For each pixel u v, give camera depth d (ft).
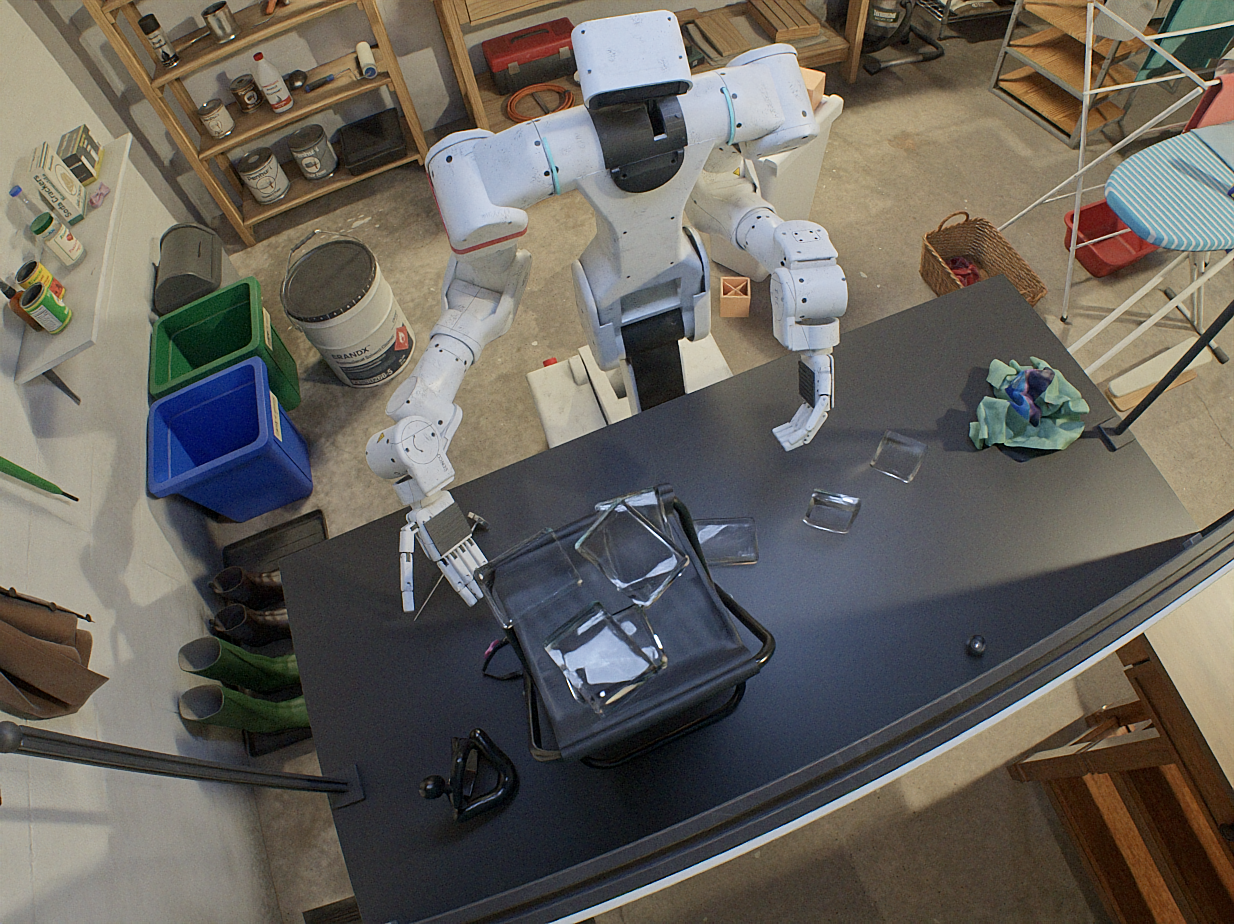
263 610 6.512
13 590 3.144
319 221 9.068
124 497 5.436
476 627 3.805
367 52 7.870
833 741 3.370
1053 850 4.941
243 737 5.928
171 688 5.156
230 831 5.101
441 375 3.444
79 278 4.722
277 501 6.888
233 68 7.719
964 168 8.492
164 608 5.494
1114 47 7.078
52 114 5.536
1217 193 4.282
